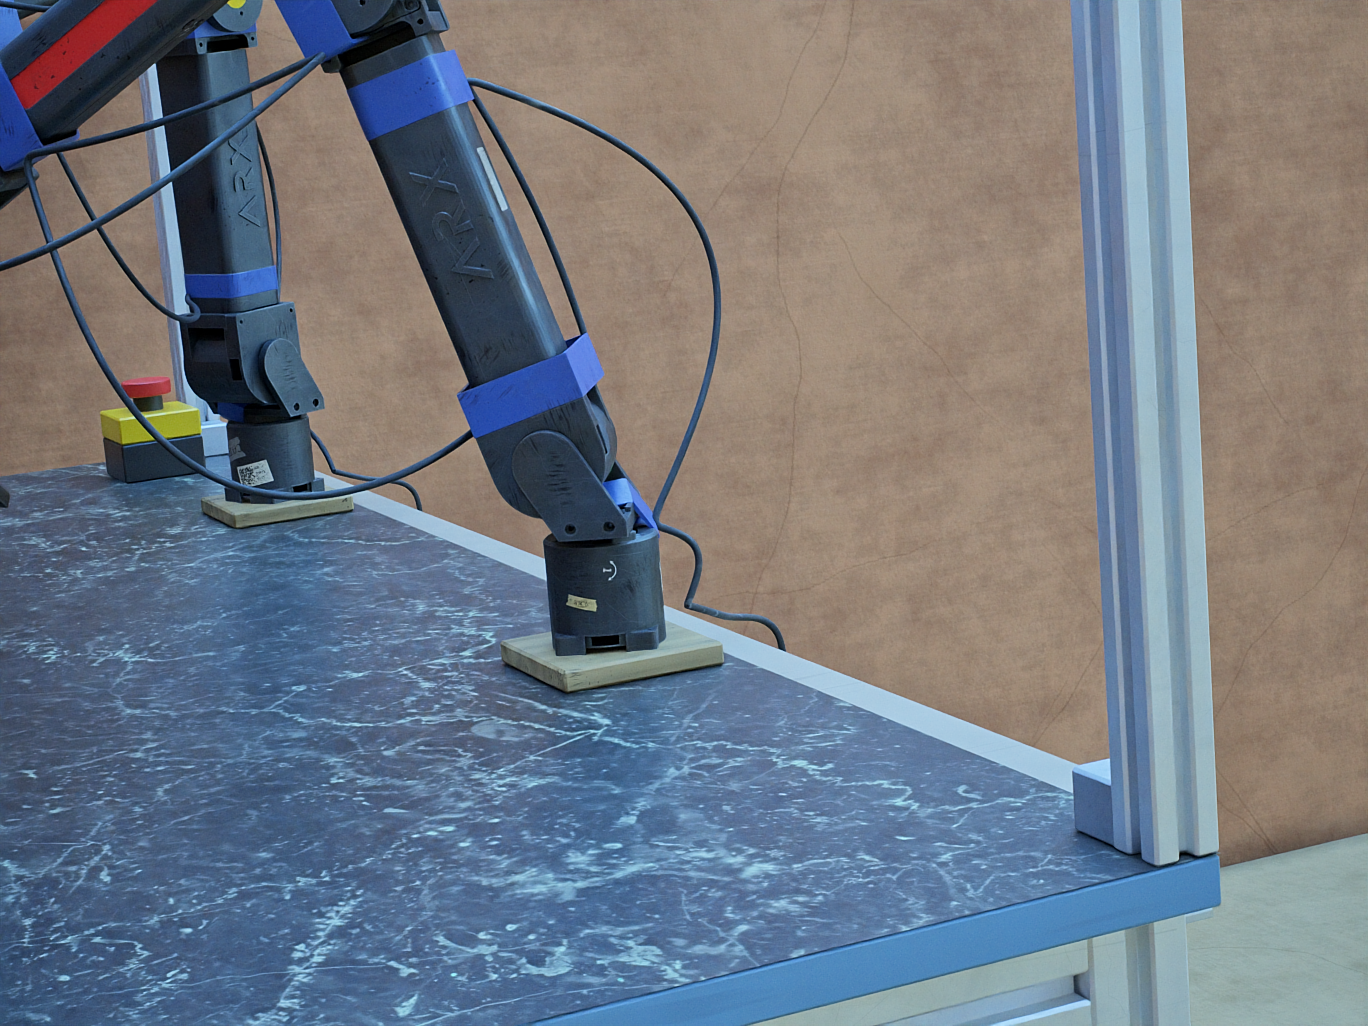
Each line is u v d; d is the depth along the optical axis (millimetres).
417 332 3042
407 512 1938
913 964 967
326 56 1312
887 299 3284
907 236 3283
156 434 1314
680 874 1048
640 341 3156
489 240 1343
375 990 946
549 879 1055
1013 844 1052
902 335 3300
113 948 1014
